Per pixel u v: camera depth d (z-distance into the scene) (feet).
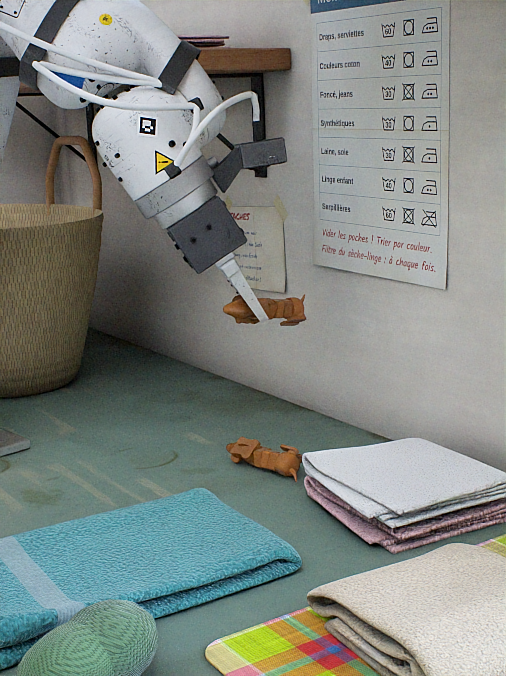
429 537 2.623
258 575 2.417
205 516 2.678
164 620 2.270
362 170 3.366
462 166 2.975
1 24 2.814
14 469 3.309
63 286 4.018
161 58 2.945
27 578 2.353
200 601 2.322
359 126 3.342
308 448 3.394
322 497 2.870
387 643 1.983
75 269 4.043
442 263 3.106
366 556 2.553
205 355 4.497
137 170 2.893
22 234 3.828
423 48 3.028
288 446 3.144
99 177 4.477
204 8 4.049
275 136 3.769
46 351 4.106
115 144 2.874
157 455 3.389
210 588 2.355
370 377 3.511
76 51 2.870
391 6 3.118
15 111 5.304
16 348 4.038
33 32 2.879
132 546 2.509
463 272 3.043
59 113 5.426
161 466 3.280
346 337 3.592
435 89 3.014
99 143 2.927
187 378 4.369
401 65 3.123
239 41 3.873
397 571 2.201
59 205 4.821
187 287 4.540
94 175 4.469
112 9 2.921
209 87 2.969
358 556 2.555
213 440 3.521
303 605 2.312
